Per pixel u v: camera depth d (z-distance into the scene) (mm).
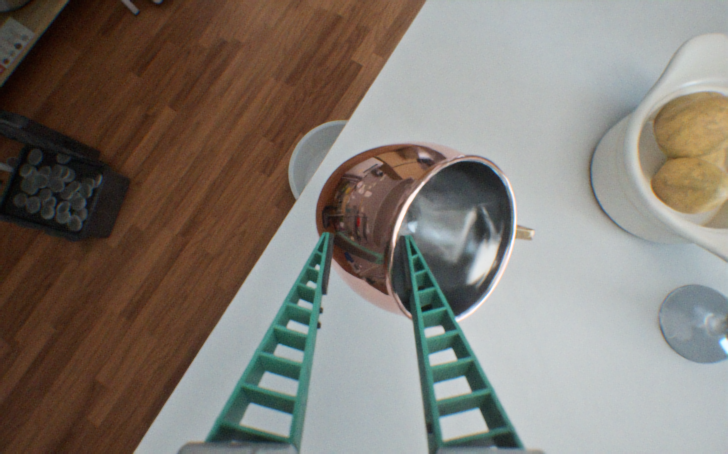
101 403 1223
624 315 313
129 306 1269
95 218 1225
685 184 240
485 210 172
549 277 323
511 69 357
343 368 324
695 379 301
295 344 102
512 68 357
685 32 349
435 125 354
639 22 354
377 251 122
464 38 366
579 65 352
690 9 352
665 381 303
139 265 1290
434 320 110
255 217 1285
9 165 1346
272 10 1413
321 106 1333
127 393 1221
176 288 1266
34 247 1332
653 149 327
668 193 253
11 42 1191
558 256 325
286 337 100
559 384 308
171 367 1224
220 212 1298
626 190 281
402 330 325
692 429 295
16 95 1442
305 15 1398
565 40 357
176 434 326
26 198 1227
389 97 362
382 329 327
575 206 331
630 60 349
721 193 230
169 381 1217
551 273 323
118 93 1407
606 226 326
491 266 162
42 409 1235
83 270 1303
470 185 174
